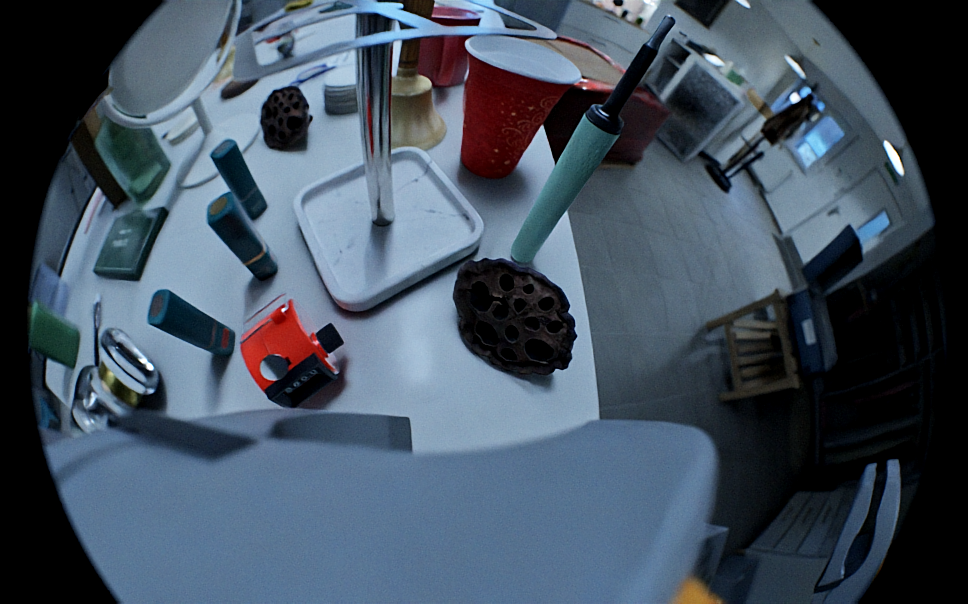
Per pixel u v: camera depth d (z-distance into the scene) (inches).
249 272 6.16
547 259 8.35
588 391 7.43
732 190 82.66
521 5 63.54
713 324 49.27
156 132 5.96
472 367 6.92
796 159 70.39
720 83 42.83
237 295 5.91
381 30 2.34
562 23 63.29
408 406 6.31
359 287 6.49
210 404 4.94
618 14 57.40
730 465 43.04
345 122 8.42
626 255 50.09
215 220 3.64
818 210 64.57
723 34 47.33
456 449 6.27
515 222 8.50
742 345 44.13
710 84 45.79
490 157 7.78
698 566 10.37
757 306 38.10
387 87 3.47
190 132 6.50
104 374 2.19
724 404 46.71
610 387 41.17
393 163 7.77
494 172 8.46
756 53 46.00
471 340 6.79
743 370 42.28
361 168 7.19
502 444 6.53
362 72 2.98
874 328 37.50
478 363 6.98
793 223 82.81
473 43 5.09
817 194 62.21
